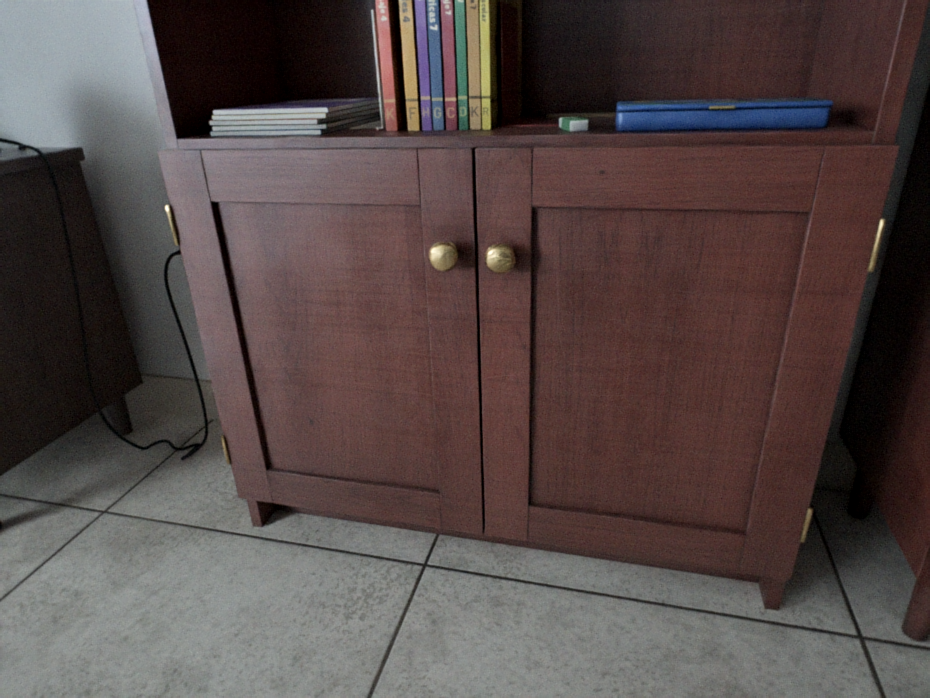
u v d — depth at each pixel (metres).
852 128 0.589
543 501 0.817
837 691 0.705
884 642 0.761
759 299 0.639
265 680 0.745
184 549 0.956
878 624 0.785
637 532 0.791
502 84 0.713
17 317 0.985
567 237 0.663
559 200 0.641
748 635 0.777
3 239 0.954
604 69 0.842
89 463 1.179
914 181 0.775
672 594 0.841
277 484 0.918
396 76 0.715
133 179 1.126
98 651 0.791
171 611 0.846
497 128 0.717
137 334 1.280
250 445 0.898
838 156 0.562
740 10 0.776
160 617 0.837
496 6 0.683
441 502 0.852
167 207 0.759
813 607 0.813
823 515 0.973
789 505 0.720
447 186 0.664
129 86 1.051
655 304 0.669
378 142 0.683
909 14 0.522
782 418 0.678
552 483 0.802
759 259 0.623
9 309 0.972
